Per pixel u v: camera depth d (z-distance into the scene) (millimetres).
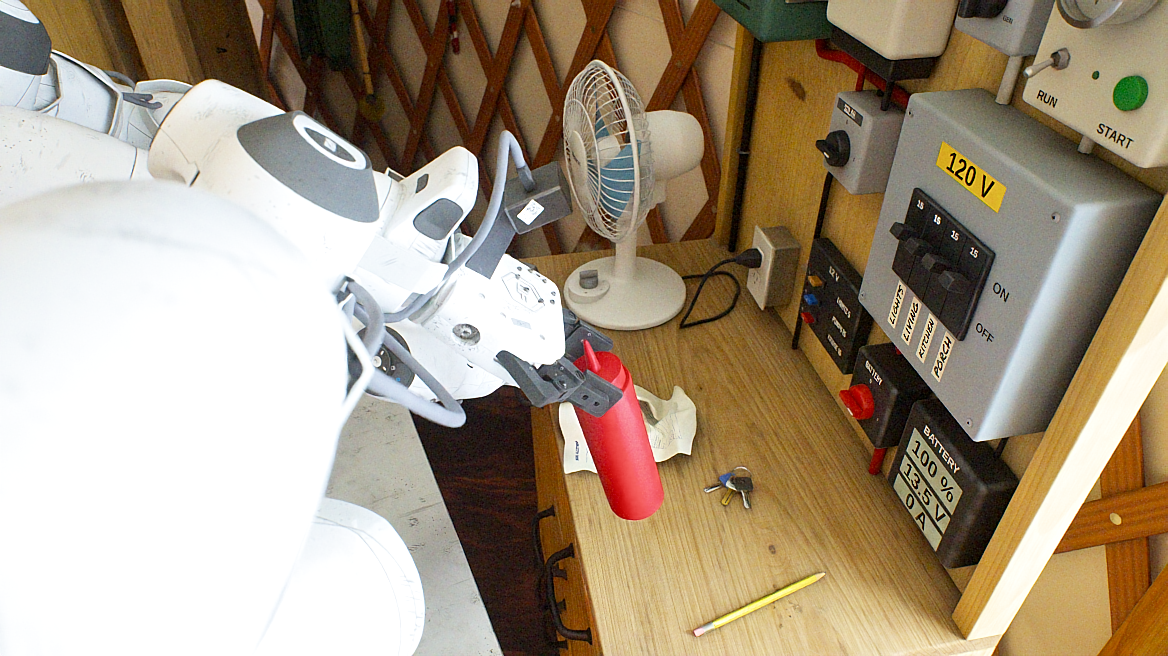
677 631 812
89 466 107
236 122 430
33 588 99
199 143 422
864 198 943
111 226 158
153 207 178
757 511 937
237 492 131
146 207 176
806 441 1029
